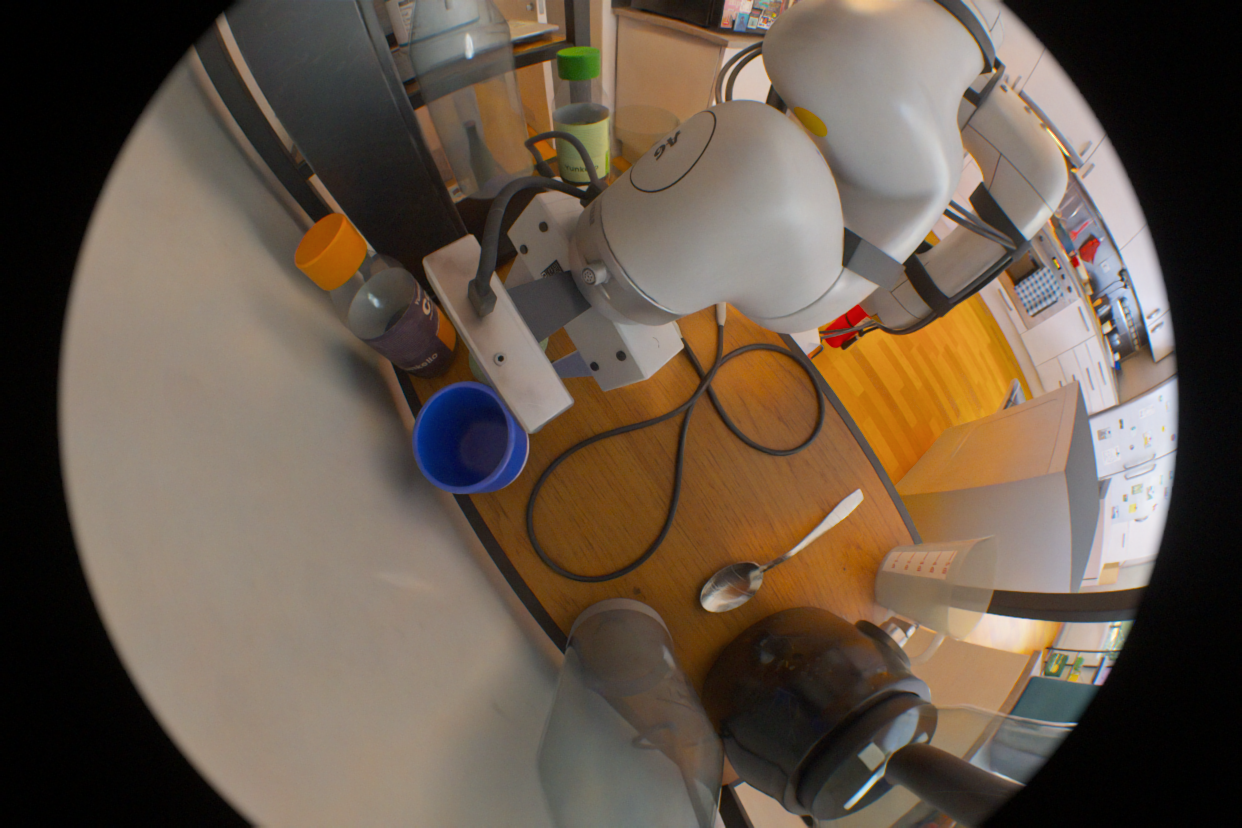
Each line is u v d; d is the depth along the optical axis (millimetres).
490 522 275
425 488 274
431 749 80
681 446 292
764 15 528
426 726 90
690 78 823
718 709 185
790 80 77
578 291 164
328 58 67
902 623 177
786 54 67
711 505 284
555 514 279
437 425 249
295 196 197
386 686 92
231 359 99
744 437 296
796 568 268
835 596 259
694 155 90
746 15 522
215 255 91
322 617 88
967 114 72
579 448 291
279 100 66
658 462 293
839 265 116
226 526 64
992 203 102
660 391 311
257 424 108
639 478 289
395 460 249
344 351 250
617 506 283
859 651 149
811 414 309
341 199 164
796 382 317
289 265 192
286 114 79
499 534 273
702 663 244
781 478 291
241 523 73
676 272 124
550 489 285
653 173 105
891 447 1177
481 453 284
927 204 91
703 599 255
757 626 235
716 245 106
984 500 607
